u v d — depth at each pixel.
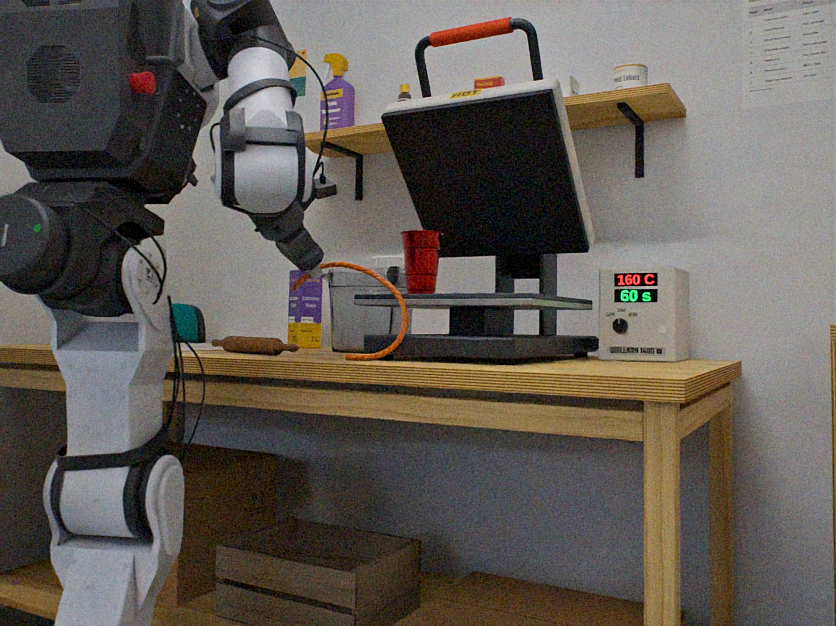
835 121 1.656
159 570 1.176
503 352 1.339
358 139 2.080
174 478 1.197
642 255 1.847
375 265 2.216
